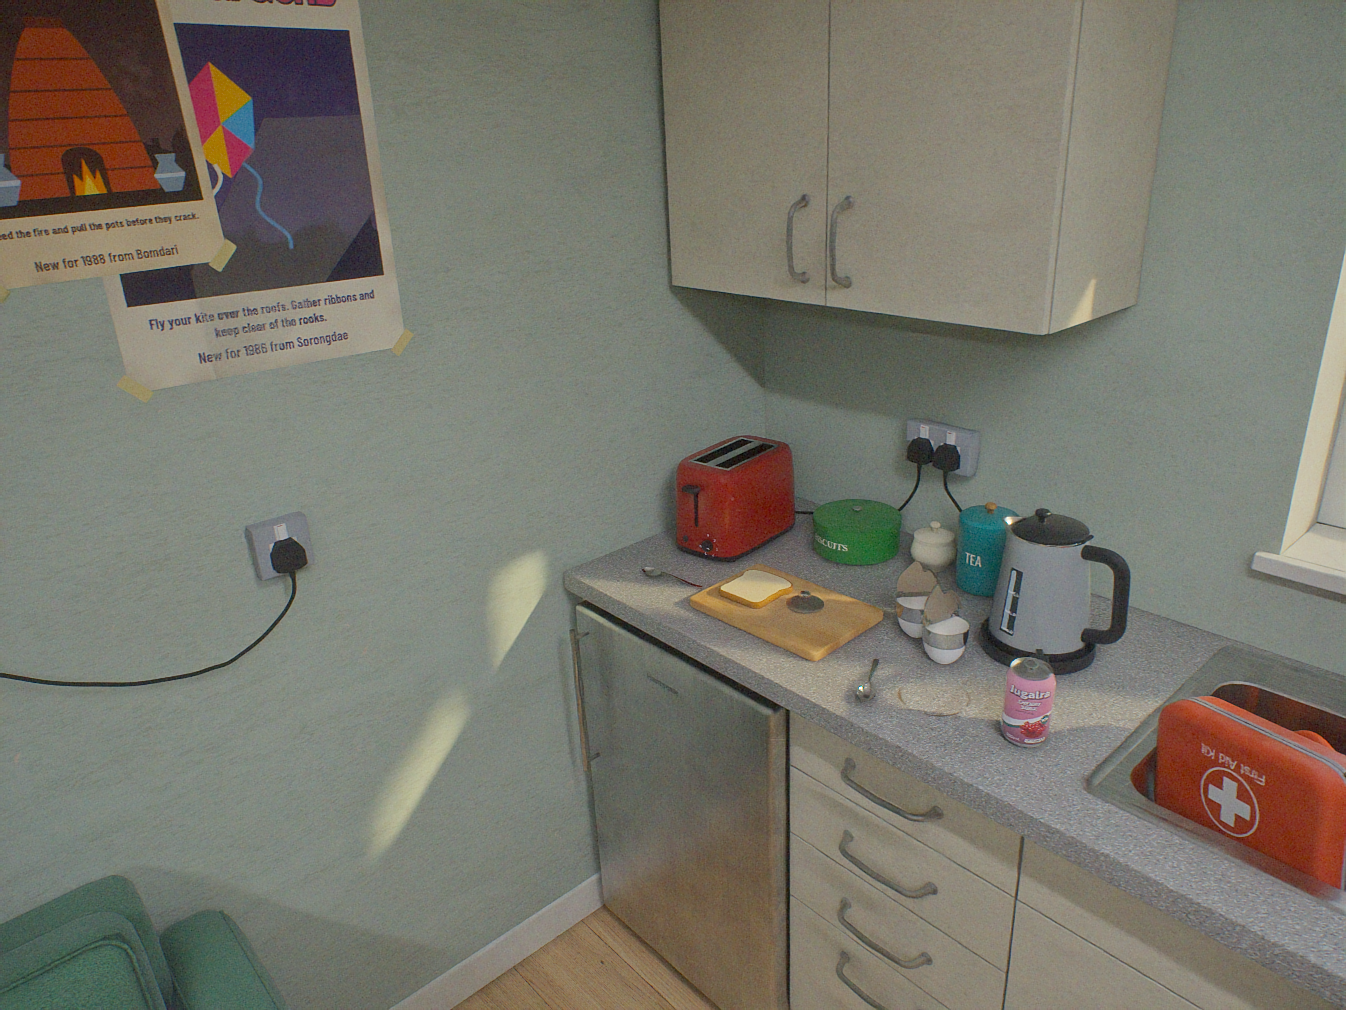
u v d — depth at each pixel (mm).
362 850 1785
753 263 1721
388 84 1458
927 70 1361
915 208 1439
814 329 2051
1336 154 1277
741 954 1822
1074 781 1255
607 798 2055
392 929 1881
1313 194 1309
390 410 1598
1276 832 1129
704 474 1875
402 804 1821
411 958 1933
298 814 1675
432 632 1767
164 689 1463
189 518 1424
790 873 1694
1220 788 1202
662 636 1714
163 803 1507
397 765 1790
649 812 1934
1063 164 1266
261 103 1345
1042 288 1324
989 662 1532
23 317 1223
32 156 1186
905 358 1895
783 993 1801
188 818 1541
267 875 1664
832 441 2105
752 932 1770
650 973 2091
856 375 2001
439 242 1580
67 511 1313
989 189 1341
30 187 1193
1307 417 1392
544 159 1673
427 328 1605
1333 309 1333
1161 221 1465
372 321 1536
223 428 1424
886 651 1578
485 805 1963
